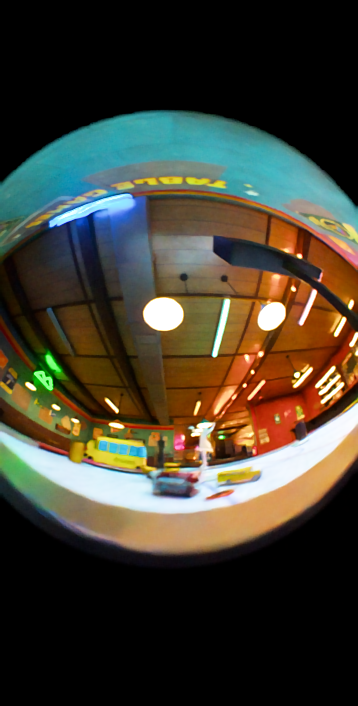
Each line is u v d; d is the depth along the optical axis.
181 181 0.577
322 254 1.186
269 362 3.081
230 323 2.321
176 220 1.314
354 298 1.450
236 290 1.911
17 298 1.685
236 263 0.395
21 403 2.199
